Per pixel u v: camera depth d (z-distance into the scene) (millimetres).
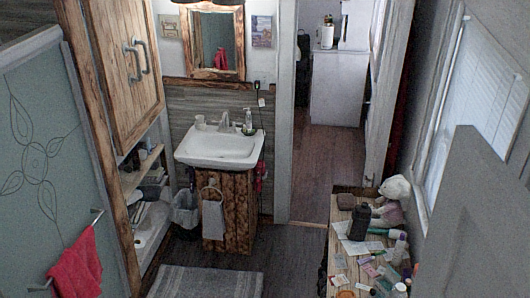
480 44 1449
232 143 3105
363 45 4571
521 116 1020
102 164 2326
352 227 2048
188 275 3152
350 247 2059
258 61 2903
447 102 1771
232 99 3077
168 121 3270
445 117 1778
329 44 4614
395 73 2174
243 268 3224
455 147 882
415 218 2104
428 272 1028
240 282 3098
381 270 1940
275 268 3223
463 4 1615
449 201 909
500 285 736
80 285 2106
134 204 2986
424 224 1827
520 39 1079
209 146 3130
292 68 2889
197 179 3006
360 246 2065
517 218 666
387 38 2584
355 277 1909
